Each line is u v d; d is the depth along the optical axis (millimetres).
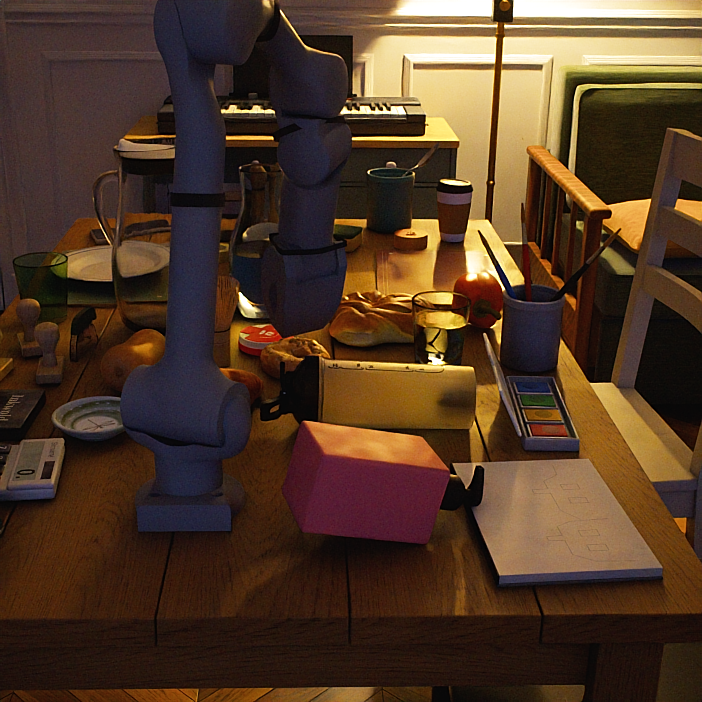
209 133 940
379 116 3196
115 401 1227
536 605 899
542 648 976
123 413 1005
